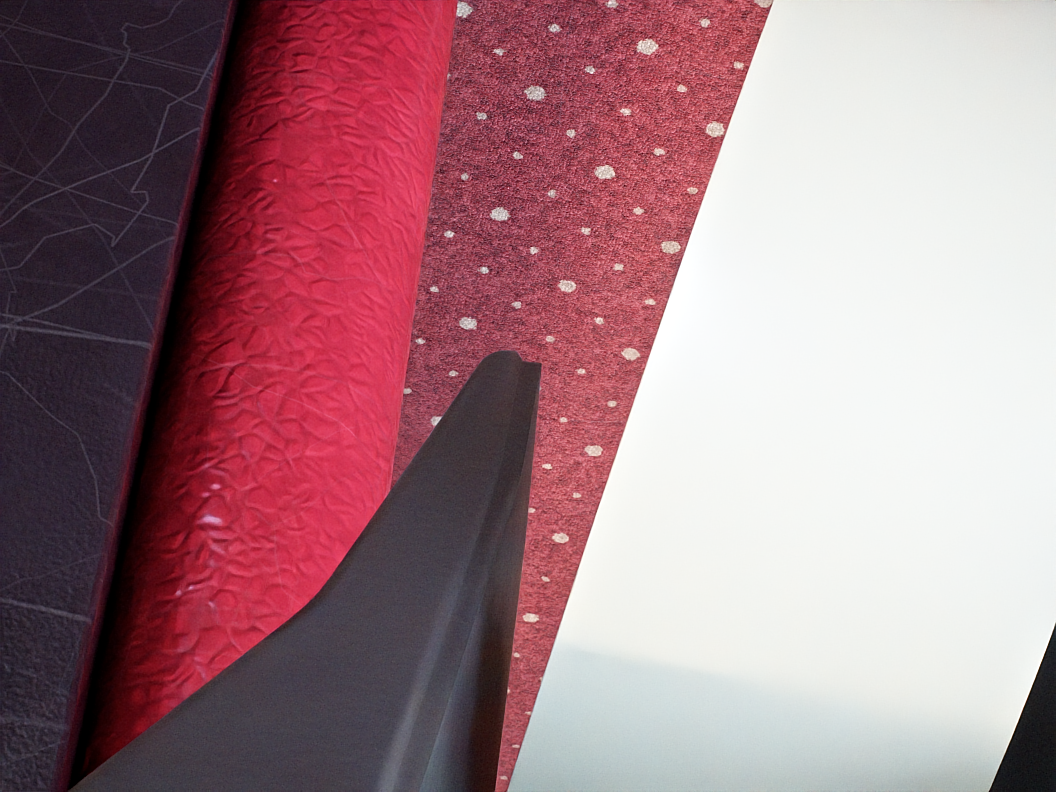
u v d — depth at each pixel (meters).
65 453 0.248
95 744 0.250
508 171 1.446
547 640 1.826
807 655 0.102
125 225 0.268
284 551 0.261
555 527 1.716
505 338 1.564
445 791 0.103
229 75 0.312
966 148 0.104
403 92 0.307
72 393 0.253
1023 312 0.102
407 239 0.297
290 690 0.098
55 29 0.283
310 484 0.267
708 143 1.415
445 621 0.104
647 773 0.106
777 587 0.102
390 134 0.302
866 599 0.101
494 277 1.520
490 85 1.393
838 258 0.102
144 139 0.276
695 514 0.102
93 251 0.265
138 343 0.258
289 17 0.310
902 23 0.108
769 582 0.102
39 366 0.254
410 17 0.315
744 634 0.102
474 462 0.117
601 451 1.645
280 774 0.093
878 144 0.104
